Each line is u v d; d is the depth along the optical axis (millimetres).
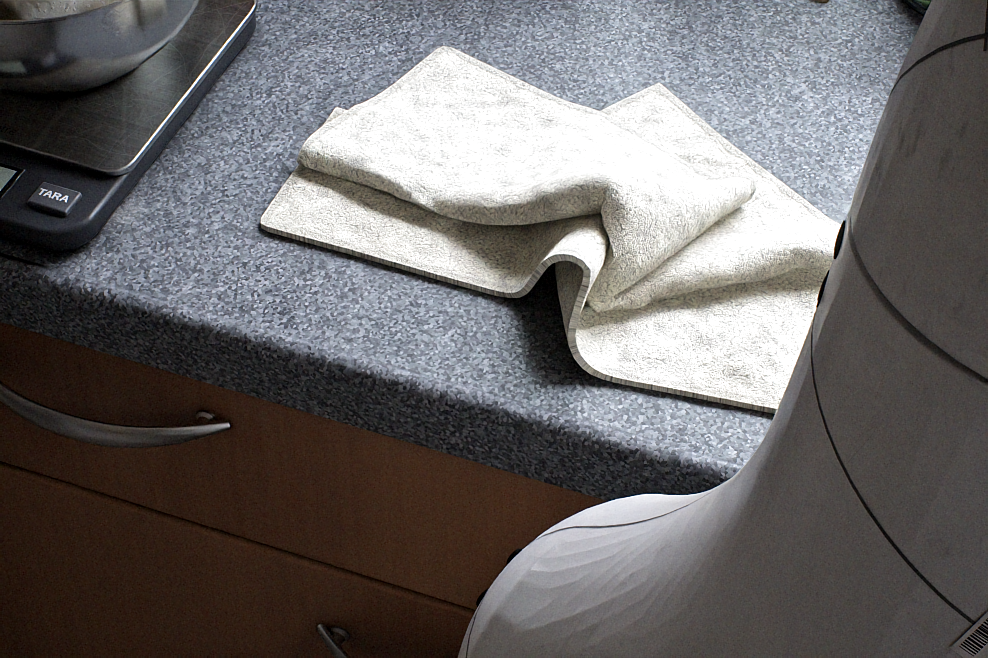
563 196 1030
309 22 1194
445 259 1058
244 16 1162
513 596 576
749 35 1184
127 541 1220
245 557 1186
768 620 478
